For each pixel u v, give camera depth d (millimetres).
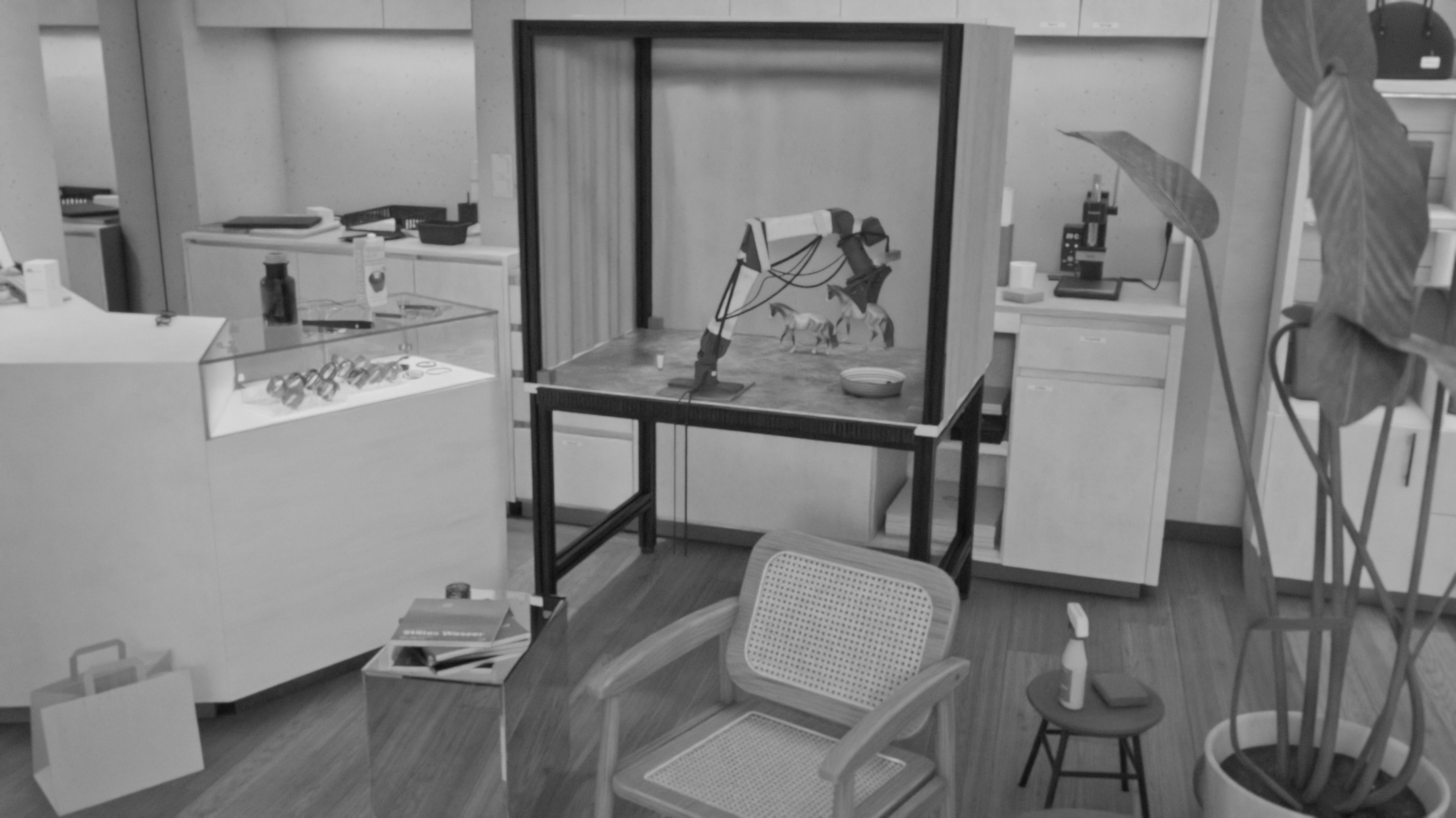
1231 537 4660
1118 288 4226
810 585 2644
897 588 2547
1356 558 2462
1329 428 2220
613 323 4190
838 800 2155
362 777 3137
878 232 3536
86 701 3009
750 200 4156
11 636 3252
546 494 3713
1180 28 3878
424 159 5301
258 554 3320
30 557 3202
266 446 3280
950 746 2479
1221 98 4320
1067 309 4007
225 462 3206
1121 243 4532
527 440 4720
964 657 3790
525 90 3419
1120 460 4068
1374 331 1813
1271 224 4367
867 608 2570
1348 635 2477
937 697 2392
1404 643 2246
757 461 4456
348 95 5337
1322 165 1817
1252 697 3578
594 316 4062
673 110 4167
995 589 4265
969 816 3010
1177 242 4084
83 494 3171
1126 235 4521
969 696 3564
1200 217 2563
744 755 2550
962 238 3268
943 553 4348
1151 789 3129
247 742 3286
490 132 4663
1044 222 4596
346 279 4792
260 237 4898
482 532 3846
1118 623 4026
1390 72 3903
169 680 3123
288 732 3335
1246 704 3539
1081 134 2604
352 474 3480
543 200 3666
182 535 3216
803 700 2590
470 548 3825
